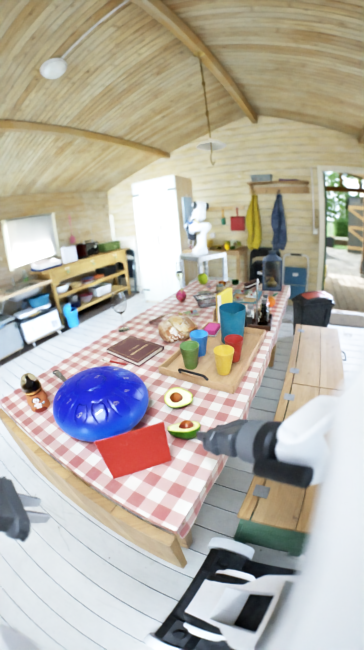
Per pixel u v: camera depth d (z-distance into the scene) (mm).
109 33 845
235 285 1997
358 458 50
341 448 61
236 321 1024
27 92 1113
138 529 391
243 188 3134
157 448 518
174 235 3356
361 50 616
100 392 610
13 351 2544
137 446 491
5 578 422
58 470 542
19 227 2872
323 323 2354
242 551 597
